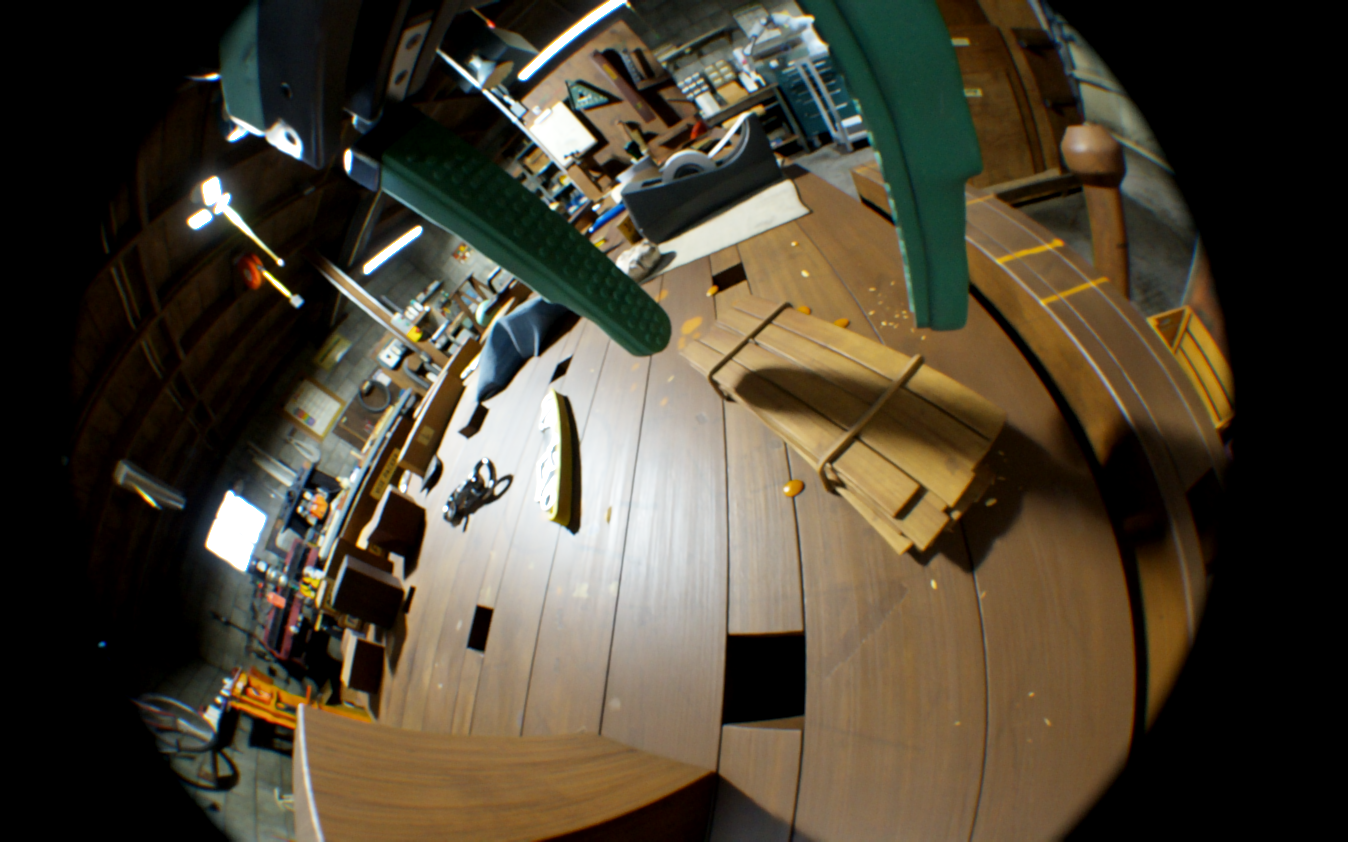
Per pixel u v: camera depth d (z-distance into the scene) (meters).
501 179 0.063
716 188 0.247
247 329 1.403
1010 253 0.072
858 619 0.062
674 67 2.235
